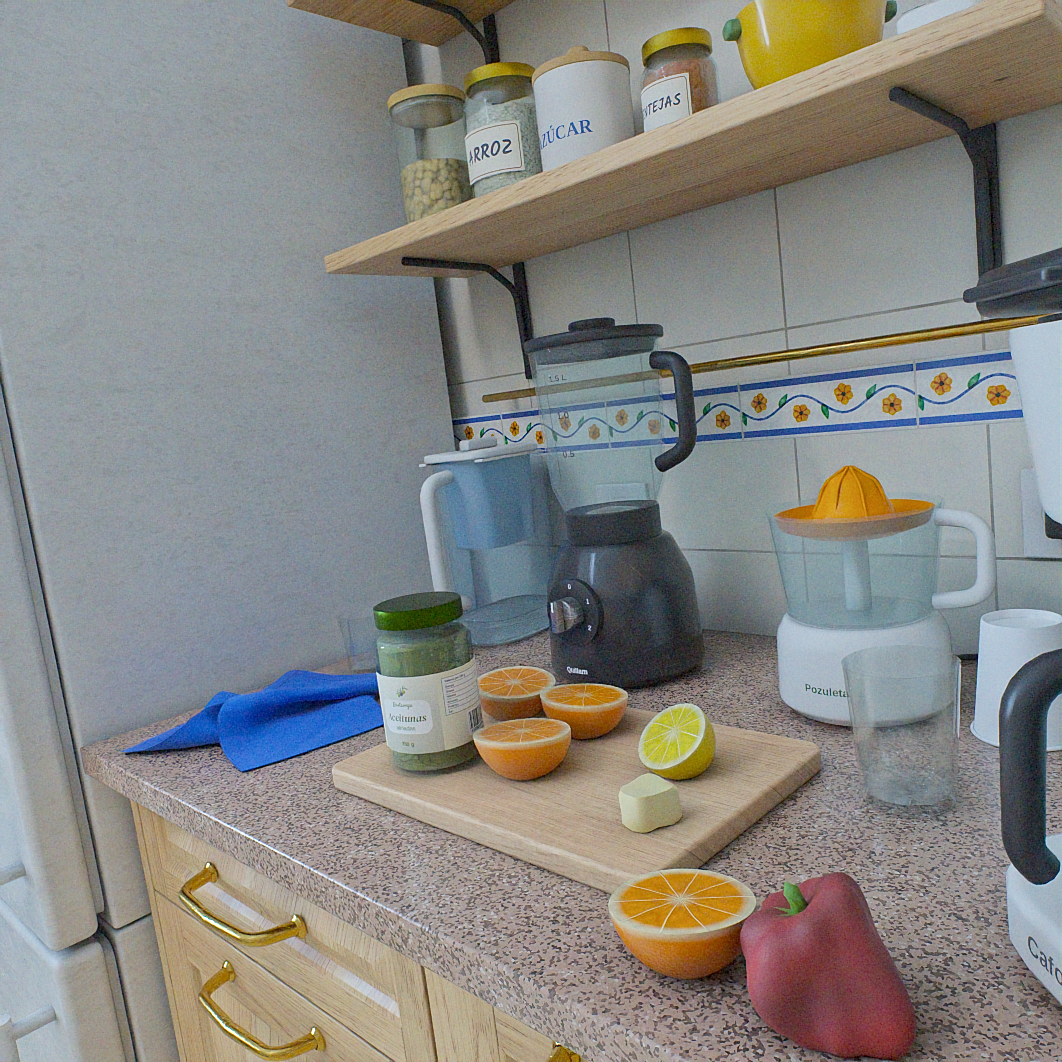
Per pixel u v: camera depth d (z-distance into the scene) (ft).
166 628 3.314
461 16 3.693
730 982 1.438
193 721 2.852
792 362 3.146
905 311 2.845
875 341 2.773
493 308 4.136
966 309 2.718
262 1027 2.757
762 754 2.169
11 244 2.933
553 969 1.526
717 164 2.655
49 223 3.015
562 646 3.036
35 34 2.979
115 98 3.166
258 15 3.560
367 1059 2.254
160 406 3.291
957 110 2.391
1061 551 2.629
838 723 2.402
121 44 3.180
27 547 3.010
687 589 3.003
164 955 3.222
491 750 2.137
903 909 1.576
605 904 1.705
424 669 2.235
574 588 2.947
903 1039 1.217
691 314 3.399
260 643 3.590
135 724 3.235
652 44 2.792
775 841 1.864
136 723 3.238
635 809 1.826
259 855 2.172
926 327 2.809
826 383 3.073
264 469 3.596
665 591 2.926
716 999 1.402
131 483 3.218
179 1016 3.229
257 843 2.168
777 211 3.084
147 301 3.254
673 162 2.572
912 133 2.571
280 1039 2.680
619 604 2.895
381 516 4.014
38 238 2.991
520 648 3.646
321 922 2.324
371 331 3.966
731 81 3.115
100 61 3.129
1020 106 2.426
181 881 2.962
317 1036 2.410
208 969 2.935
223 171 3.460
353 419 3.901
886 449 2.968
